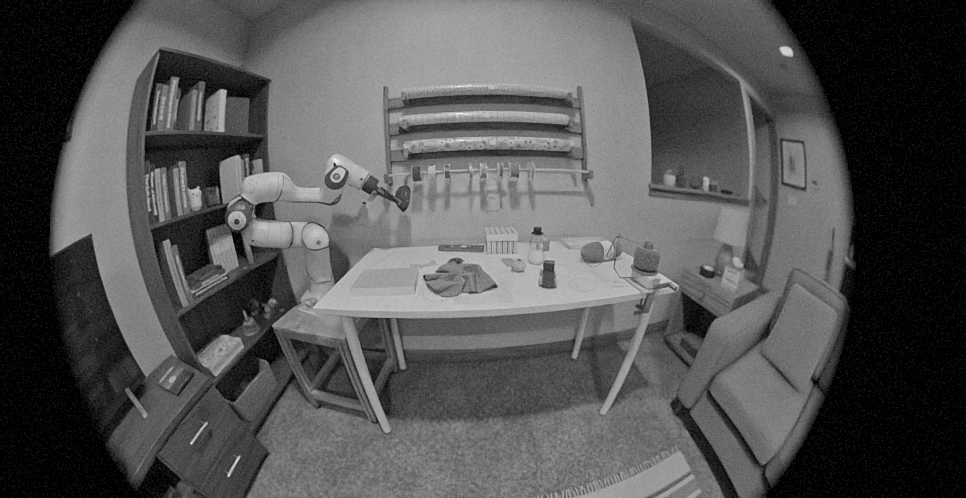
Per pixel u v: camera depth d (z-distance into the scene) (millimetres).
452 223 1191
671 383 904
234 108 811
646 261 601
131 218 362
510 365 1356
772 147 866
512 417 988
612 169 1082
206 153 803
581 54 905
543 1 811
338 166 865
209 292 689
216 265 794
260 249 1220
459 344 1402
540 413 985
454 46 931
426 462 771
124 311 303
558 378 1196
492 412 1033
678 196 1086
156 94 287
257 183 661
